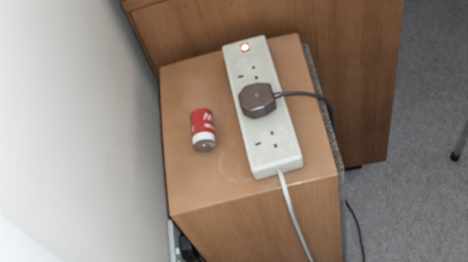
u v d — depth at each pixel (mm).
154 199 758
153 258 702
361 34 832
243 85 693
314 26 790
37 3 366
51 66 421
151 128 800
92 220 504
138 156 707
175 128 705
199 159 685
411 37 1529
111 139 598
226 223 723
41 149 397
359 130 1128
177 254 794
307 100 717
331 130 718
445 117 1417
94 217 510
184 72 742
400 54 1502
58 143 436
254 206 698
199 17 707
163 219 791
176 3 664
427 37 1530
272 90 662
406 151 1377
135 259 624
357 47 863
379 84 981
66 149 455
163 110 717
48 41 409
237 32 761
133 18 663
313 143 691
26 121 367
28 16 350
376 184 1342
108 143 585
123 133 649
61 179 437
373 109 1061
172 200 664
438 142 1387
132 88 714
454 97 1443
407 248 1279
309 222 797
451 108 1429
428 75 1472
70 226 445
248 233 776
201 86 731
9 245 301
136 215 658
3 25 298
